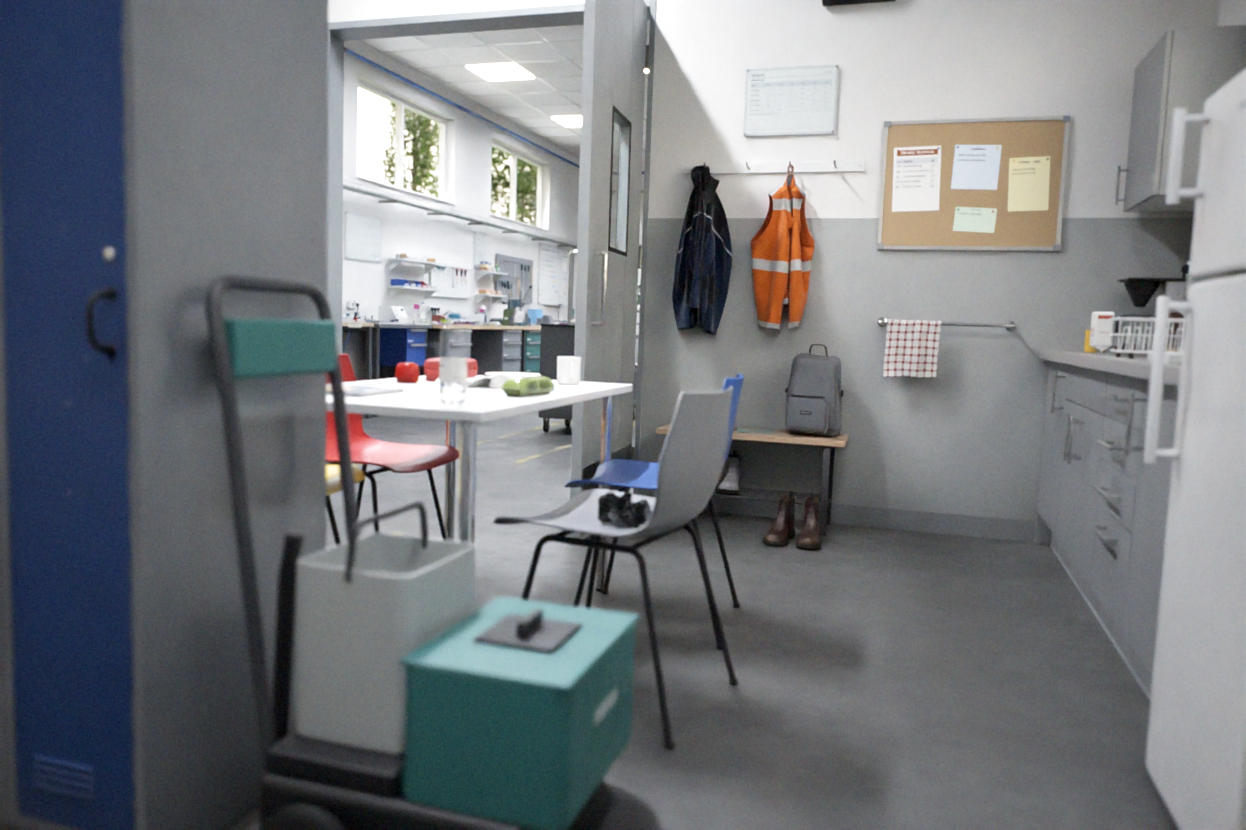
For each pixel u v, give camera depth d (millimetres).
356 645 1497
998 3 4166
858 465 4512
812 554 3917
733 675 2452
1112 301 4120
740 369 4652
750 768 1995
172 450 1508
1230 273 1685
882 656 2713
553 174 13893
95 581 1492
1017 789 1943
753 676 2522
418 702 1406
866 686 2479
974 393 4325
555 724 1341
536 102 11181
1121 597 2559
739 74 4540
